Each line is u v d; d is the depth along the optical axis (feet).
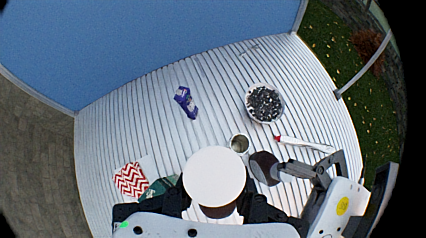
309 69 1.644
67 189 3.428
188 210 1.317
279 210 0.211
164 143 1.668
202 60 2.032
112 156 1.729
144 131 1.778
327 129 1.270
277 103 1.394
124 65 1.810
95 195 1.535
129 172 1.541
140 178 1.535
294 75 1.662
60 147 4.034
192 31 1.675
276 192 1.197
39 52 0.808
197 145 1.588
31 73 0.911
